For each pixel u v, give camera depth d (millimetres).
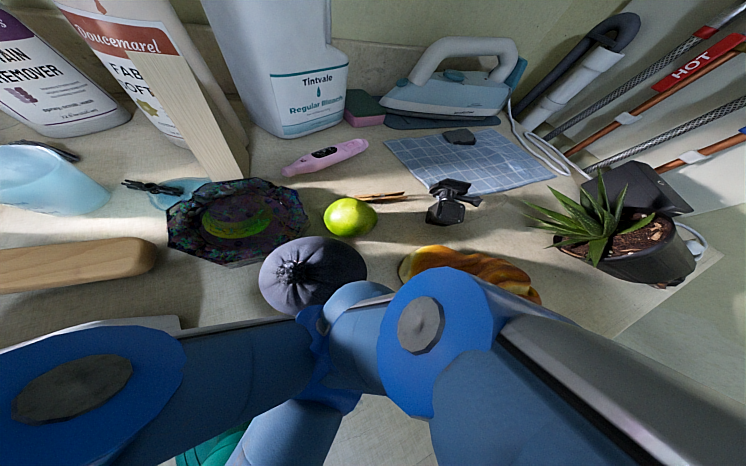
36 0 225
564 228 263
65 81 220
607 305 257
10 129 245
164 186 226
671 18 322
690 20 309
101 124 261
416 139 381
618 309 257
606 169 451
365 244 244
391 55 384
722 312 381
